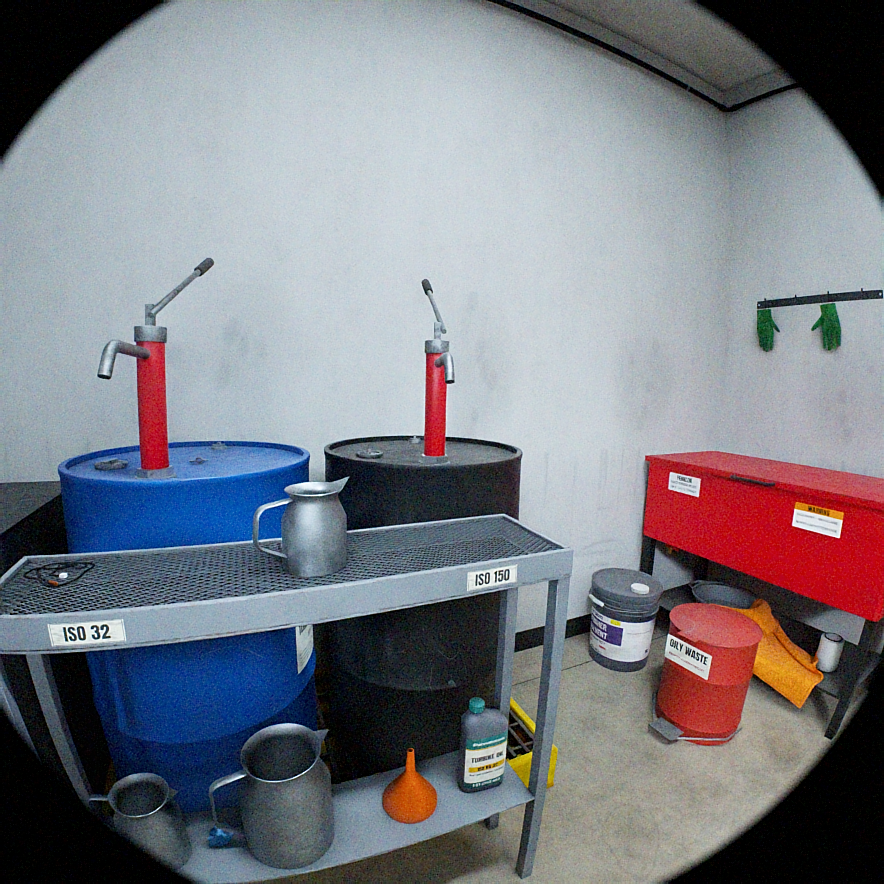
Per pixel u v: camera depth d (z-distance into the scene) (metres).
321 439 1.530
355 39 1.401
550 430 1.905
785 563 1.485
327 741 1.239
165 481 0.795
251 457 1.150
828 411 1.836
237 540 0.880
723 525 1.727
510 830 1.088
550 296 1.826
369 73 1.437
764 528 1.565
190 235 1.298
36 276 1.143
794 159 1.851
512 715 1.371
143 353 0.790
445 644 1.079
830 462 1.831
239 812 0.825
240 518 0.881
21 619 0.498
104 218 1.196
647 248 2.010
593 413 1.987
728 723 1.342
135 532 0.794
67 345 1.202
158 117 1.211
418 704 1.090
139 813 0.723
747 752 1.291
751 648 1.315
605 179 1.874
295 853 0.703
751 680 1.684
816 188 1.777
